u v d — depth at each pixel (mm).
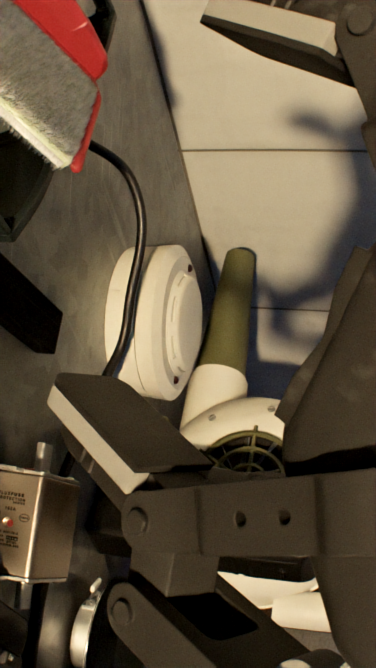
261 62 517
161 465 150
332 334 118
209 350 595
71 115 284
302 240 656
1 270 321
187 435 547
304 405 119
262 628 142
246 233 664
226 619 150
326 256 666
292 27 128
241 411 544
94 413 160
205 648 129
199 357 601
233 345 596
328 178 592
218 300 621
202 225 668
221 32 149
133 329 461
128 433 158
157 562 145
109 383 179
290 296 722
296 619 489
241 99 547
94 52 295
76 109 286
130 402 173
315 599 491
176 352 480
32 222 368
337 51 125
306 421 118
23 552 324
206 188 630
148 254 483
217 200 639
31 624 383
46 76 276
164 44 520
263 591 487
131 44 481
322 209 621
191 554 145
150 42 521
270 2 137
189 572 146
